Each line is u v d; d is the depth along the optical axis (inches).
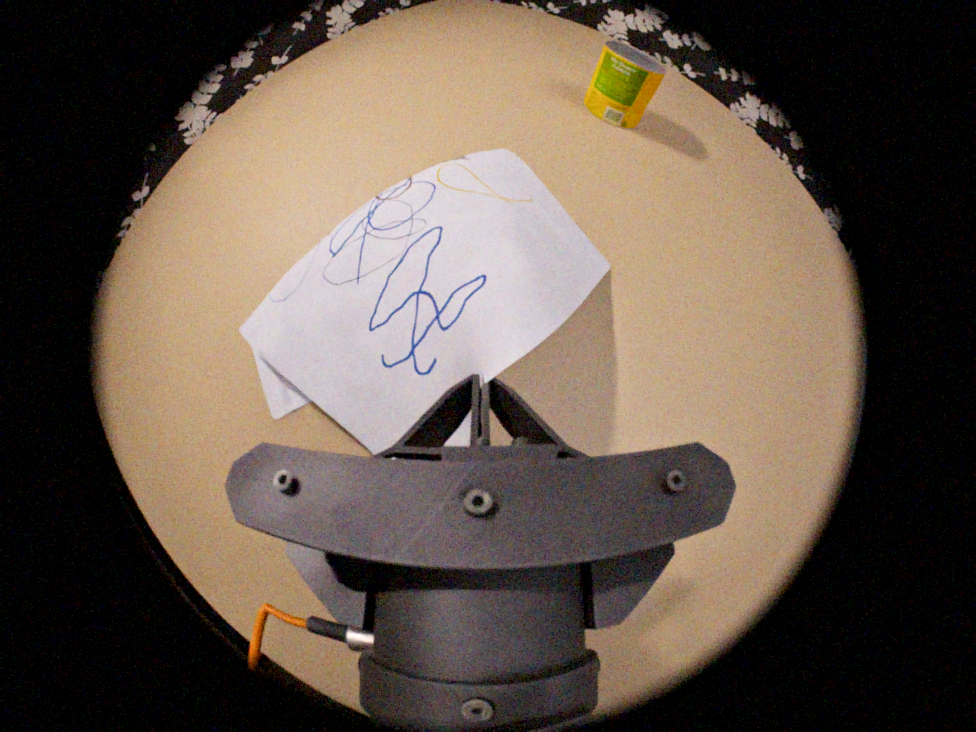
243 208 9.26
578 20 14.40
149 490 6.71
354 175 9.58
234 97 10.70
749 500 7.90
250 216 9.18
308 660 5.98
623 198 9.88
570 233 8.54
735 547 7.49
